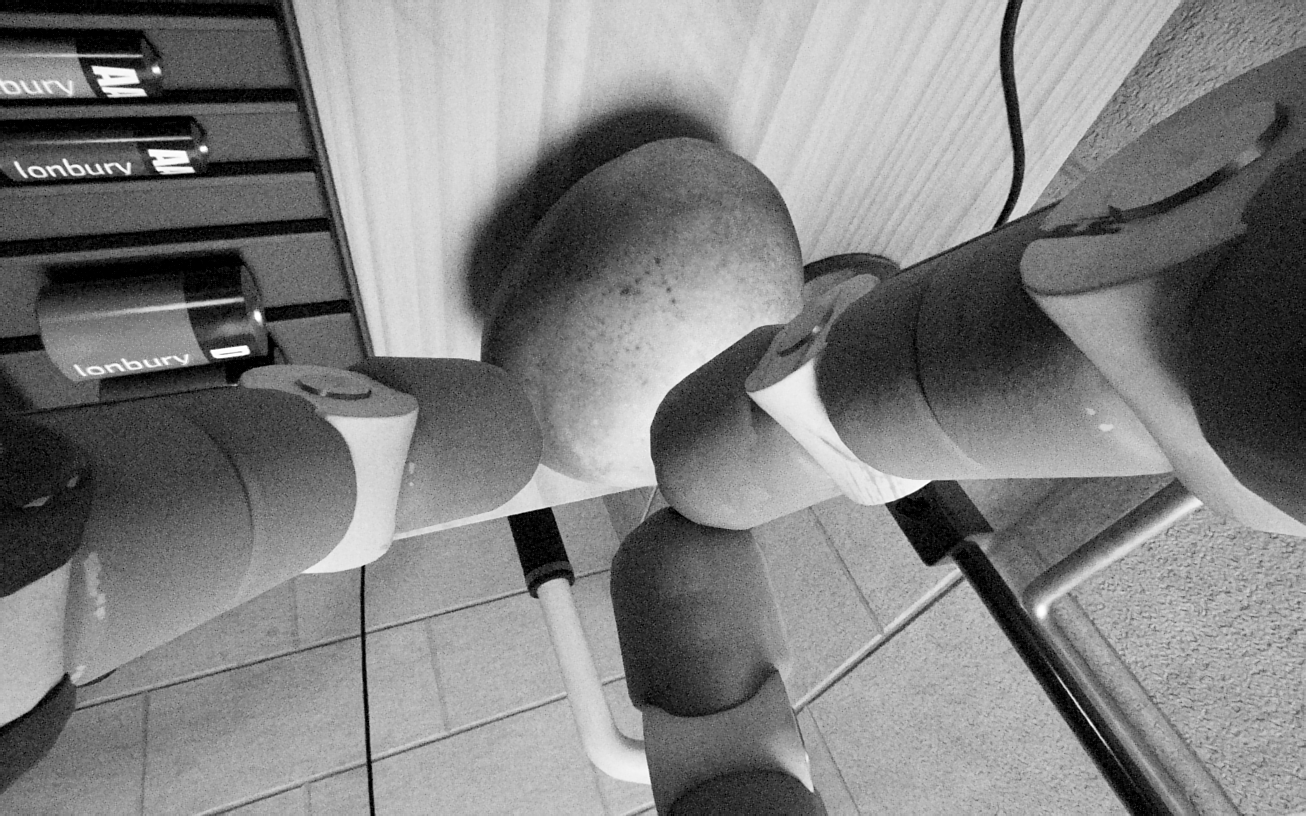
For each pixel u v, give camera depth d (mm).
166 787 930
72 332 214
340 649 1093
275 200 236
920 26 283
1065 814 481
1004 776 527
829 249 374
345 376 70
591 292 224
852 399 53
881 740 663
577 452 247
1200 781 393
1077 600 446
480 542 1268
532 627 1185
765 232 234
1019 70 323
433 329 312
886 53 287
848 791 730
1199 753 391
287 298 268
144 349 224
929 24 284
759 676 73
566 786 1037
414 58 220
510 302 241
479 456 75
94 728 955
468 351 332
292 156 227
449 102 235
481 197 268
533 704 1103
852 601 670
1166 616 395
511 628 1176
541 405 241
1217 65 331
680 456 74
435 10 211
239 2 189
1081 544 437
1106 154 385
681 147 234
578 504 1369
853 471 62
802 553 739
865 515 631
